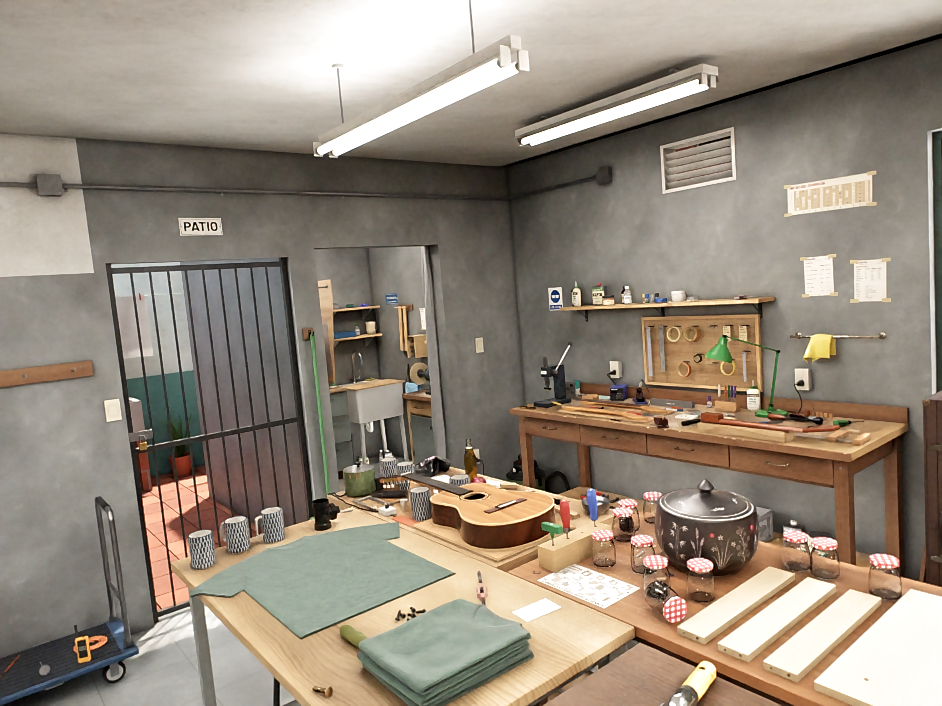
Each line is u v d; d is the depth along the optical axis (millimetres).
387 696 1477
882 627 1553
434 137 4071
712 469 4174
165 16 2118
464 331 5061
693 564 1787
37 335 3339
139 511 3695
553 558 2030
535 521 2255
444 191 4914
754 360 3841
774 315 3740
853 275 3392
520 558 2180
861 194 3315
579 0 2260
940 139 3082
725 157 3866
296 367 4260
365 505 2819
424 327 6483
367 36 2416
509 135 4186
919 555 3314
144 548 3715
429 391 5858
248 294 4818
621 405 4201
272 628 1833
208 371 5799
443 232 4916
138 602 3660
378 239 4569
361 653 1585
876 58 3191
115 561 3158
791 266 3631
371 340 7058
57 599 3418
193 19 2156
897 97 3143
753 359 3845
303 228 4222
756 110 3675
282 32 2318
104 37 2236
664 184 4182
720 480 4140
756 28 2668
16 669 3102
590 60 2887
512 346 5376
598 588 1907
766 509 3718
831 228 3446
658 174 4214
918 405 3235
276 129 3581
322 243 4306
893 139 3178
